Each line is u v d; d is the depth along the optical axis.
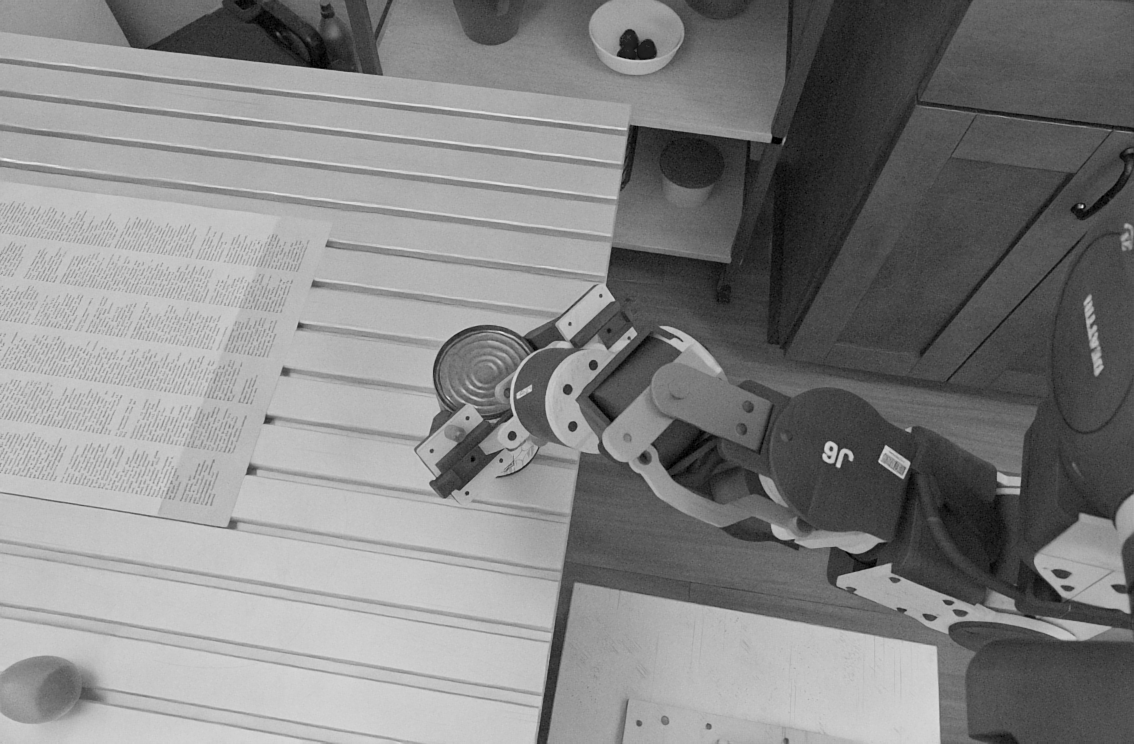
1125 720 0.184
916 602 0.392
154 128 0.795
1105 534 0.286
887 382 1.544
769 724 0.816
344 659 0.567
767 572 1.375
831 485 0.354
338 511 0.616
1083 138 0.911
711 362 0.364
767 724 0.816
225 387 0.664
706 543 1.397
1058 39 0.810
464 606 0.585
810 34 1.040
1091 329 0.236
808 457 0.355
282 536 0.619
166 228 0.738
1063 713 0.207
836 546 0.424
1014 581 0.386
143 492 0.622
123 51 0.845
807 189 1.408
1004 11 0.793
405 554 0.614
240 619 0.579
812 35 1.040
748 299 1.628
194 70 0.833
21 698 0.504
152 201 0.753
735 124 1.210
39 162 0.774
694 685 0.842
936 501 0.365
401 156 0.780
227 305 0.700
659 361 0.371
